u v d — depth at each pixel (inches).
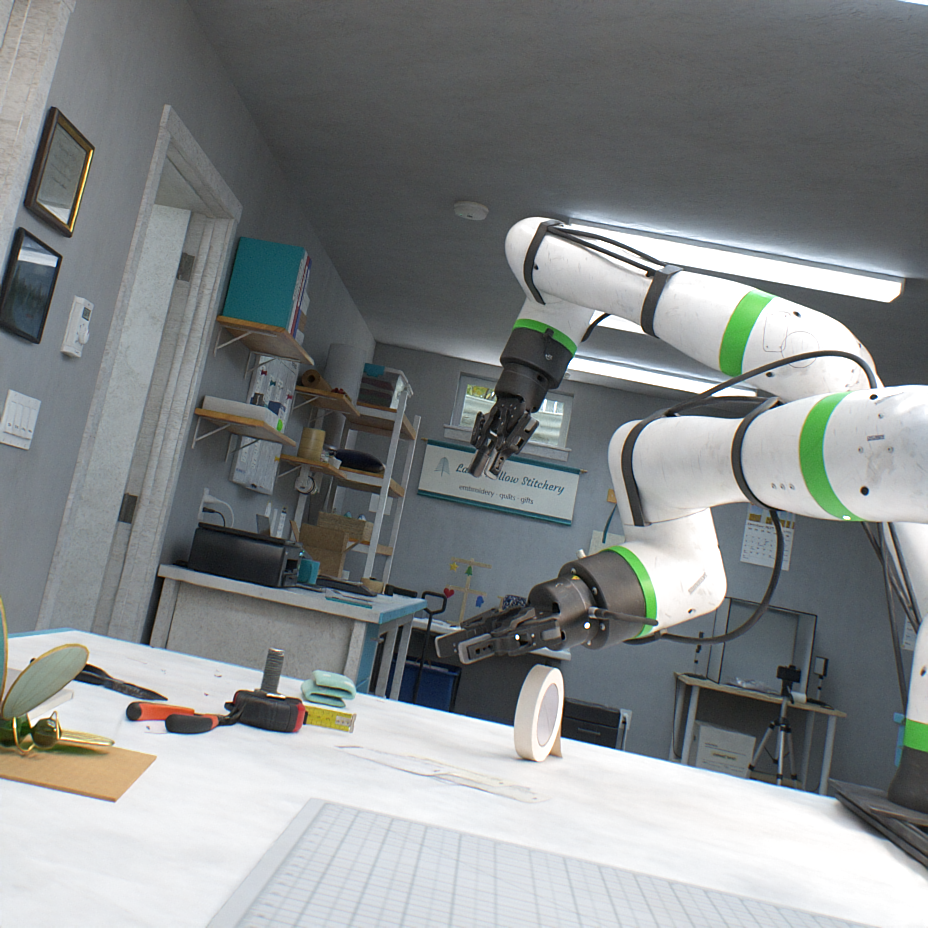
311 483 262.71
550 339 84.21
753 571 352.16
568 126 166.63
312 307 264.73
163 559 185.93
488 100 163.41
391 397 296.36
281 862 32.83
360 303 317.32
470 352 354.92
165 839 33.22
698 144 163.35
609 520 355.54
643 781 63.42
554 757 65.40
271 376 233.67
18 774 36.42
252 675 73.43
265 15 151.25
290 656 182.37
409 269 268.57
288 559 195.63
